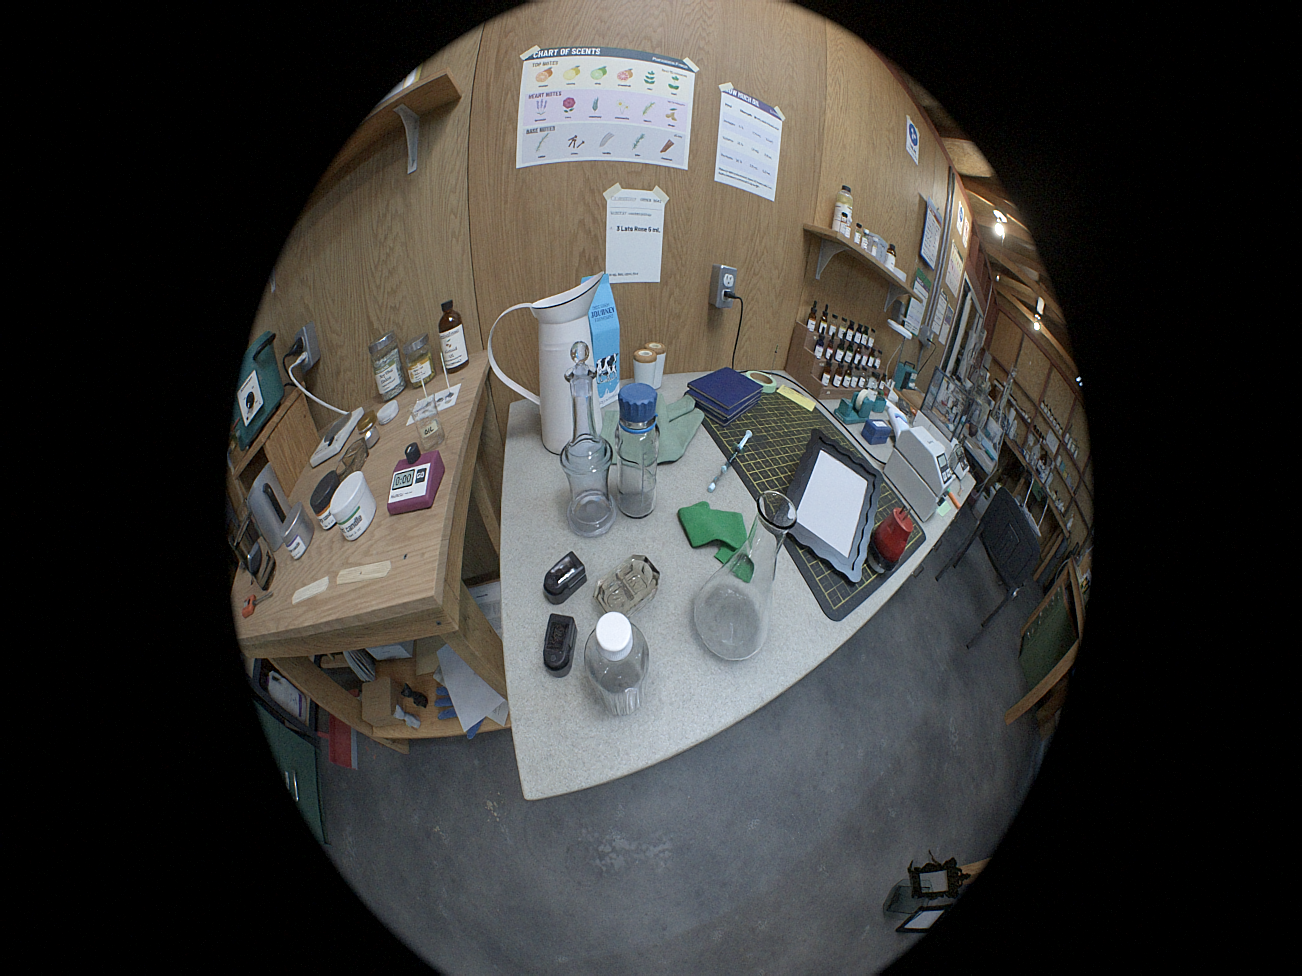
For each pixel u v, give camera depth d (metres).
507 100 0.229
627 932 0.432
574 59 0.207
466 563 0.942
